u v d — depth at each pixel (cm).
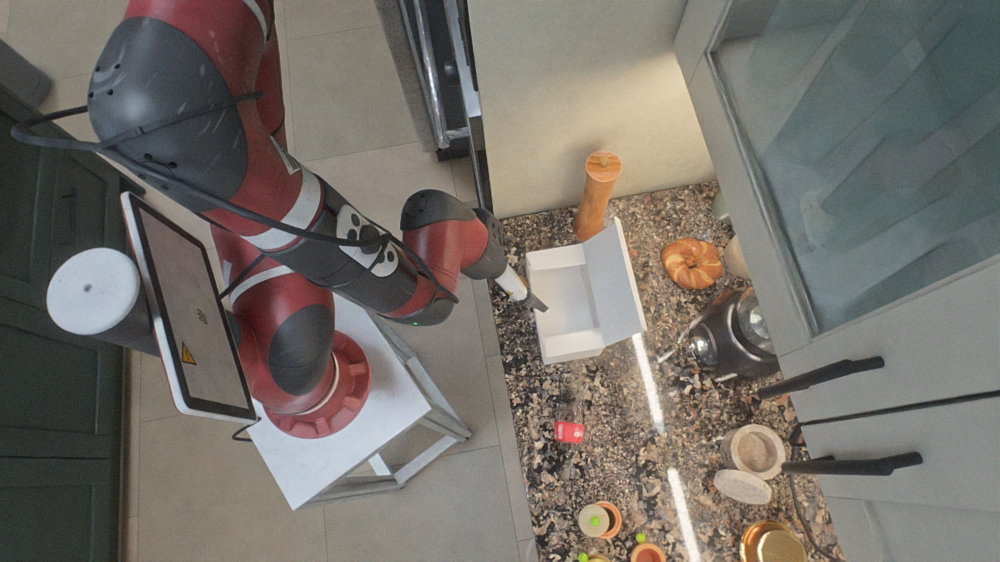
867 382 48.3
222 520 188.0
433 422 123.2
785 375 62.4
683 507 101.3
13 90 229.5
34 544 148.0
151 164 42.9
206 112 43.0
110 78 40.7
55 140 43.6
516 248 117.2
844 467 46.1
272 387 81.4
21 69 229.2
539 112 86.3
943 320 38.8
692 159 110.4
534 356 110.2
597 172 93.7
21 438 149.0
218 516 188.4
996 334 34.9
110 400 184.7
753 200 62.3
